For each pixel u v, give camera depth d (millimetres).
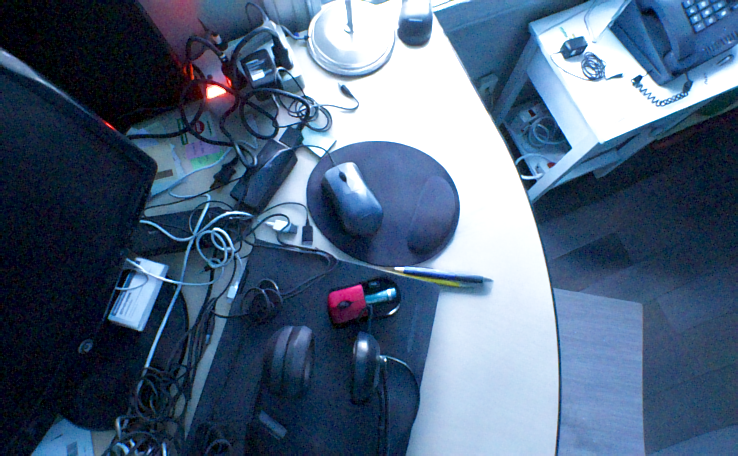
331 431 465
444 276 554
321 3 756
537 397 522
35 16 440
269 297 506
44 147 360
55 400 436
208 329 533
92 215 427
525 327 546
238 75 581
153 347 519
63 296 414
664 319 1283
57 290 405
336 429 465
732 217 1377
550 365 533
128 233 485
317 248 568
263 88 556
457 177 605
